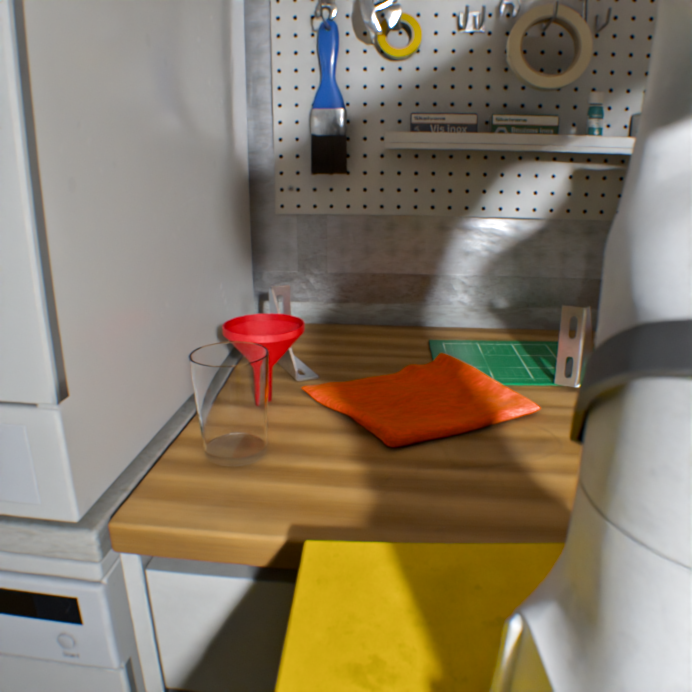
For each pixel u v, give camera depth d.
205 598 0.496
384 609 0.337
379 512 0.489
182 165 0.663
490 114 0.878
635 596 0.167
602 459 0.181
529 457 0.574
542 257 0.954
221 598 0.494
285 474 0.548
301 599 0.345
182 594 0.497
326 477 0.543
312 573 0.367
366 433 0.628
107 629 0.516
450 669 0.294
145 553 0.474
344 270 0.993
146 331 0.589
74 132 0.443
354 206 0.938
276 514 0.486
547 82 0.800
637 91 0.845
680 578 0.157
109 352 0.515
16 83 0.371
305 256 0.993
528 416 0.663
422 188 0.920
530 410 0.659
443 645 0.310
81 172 0.457
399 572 0.368
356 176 0.925
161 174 0.608
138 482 0.566
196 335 0.730
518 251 0.956
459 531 0.462
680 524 0.155
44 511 0.466
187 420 0.697
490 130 0.825
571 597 0.199
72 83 0.436
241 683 0.522
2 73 0.366
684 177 0.172
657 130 0.190
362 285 0.997
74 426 0.460
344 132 0.880
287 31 0.871
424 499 0.507
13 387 0.432
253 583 0.486
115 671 0.536
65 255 0.441
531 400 0.706
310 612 0.334
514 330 0.978
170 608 0.504
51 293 0.425
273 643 0.503
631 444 0.166
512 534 0.457
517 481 0.532
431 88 0.876
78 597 0.507
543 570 0.366
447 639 0.314
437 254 0.971
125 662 0.543
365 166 0.919
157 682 0.533
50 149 0.414
